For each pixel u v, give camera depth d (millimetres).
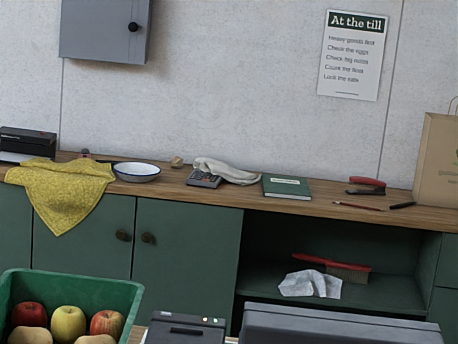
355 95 3108
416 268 3290
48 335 1801
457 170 3001
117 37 3021
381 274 3301
